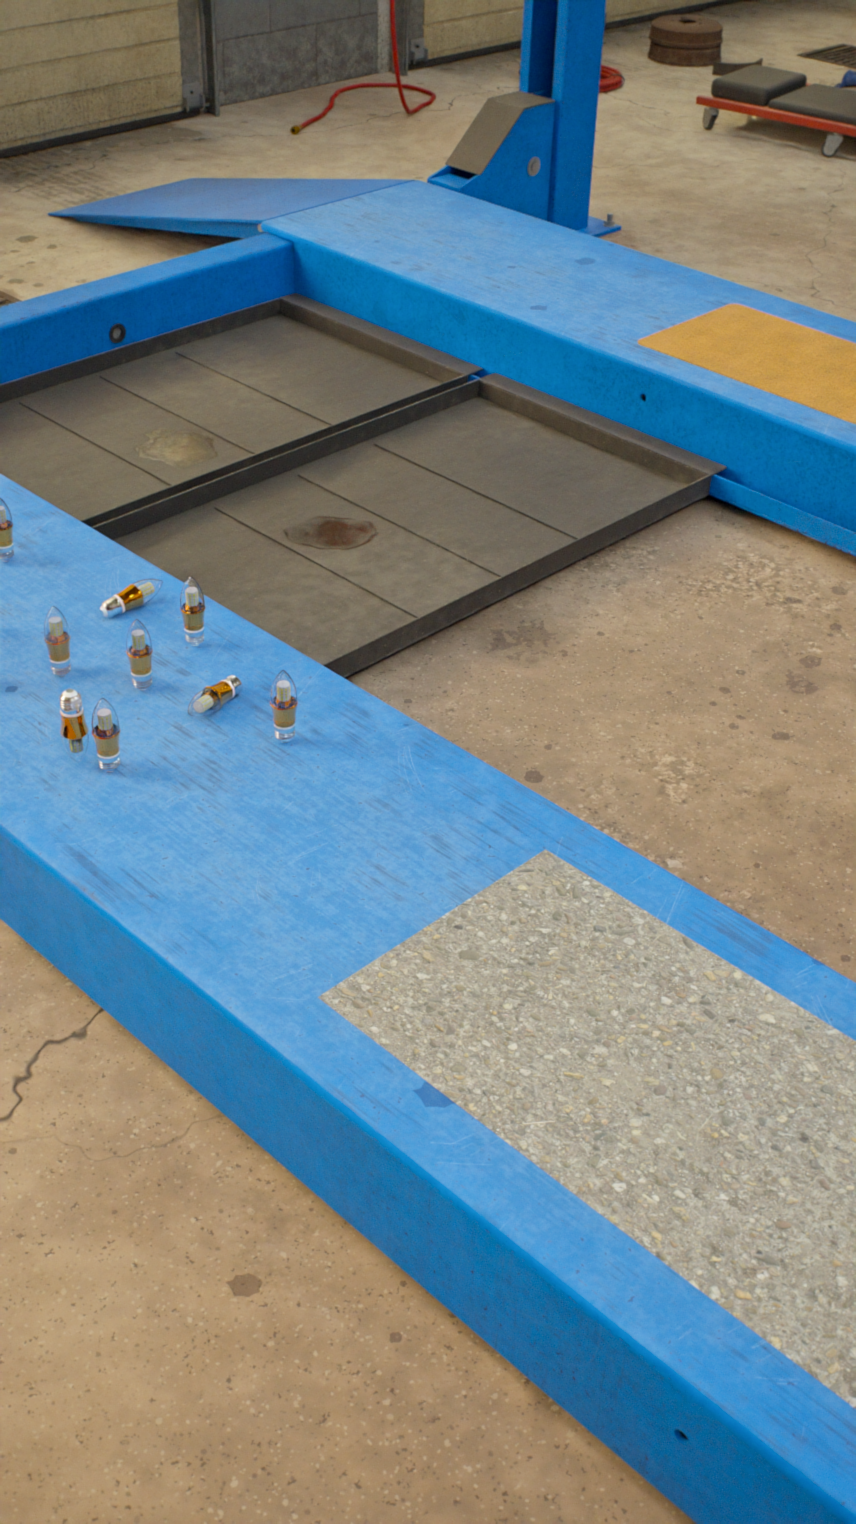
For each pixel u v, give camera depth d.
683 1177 1.514
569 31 3.991
